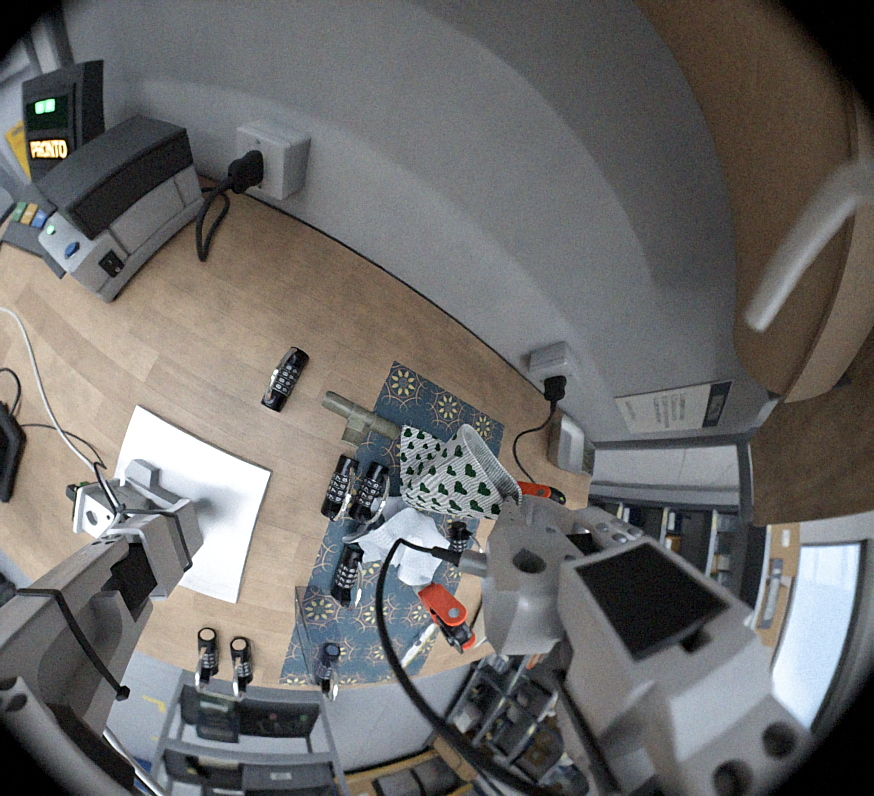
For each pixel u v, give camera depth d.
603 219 0.135
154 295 0.139
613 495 1.442
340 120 0.116
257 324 0.210
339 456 0.239
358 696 0.685
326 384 0.245
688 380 0.229
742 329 0.068
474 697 0.920
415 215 0.213
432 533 0.230
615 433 0.523
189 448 0.147
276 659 0.132
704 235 0.080
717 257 0.083
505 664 1.009
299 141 0.125
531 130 0.095
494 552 0.068
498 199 0.166
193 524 0.111
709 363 0.177
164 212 0.110
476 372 0.375
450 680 1.033
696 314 0.145
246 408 0.194
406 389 0.298
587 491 0.599
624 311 0.210
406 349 0.309
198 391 0.167
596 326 0.255
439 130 0.118
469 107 0.093
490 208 0.178
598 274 0.189
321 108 0.103
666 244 0.114
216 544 0.141
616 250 0.154
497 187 0.155
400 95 0.092
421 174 0.164
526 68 0.050
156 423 0.130
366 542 0.228
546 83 0.056
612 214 0.126
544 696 0.714
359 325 0.277
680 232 0.096
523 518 0.098
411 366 0.309
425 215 0.210
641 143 0.060
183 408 0.155
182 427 0.152
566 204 0.141
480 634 0.256
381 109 0.105
